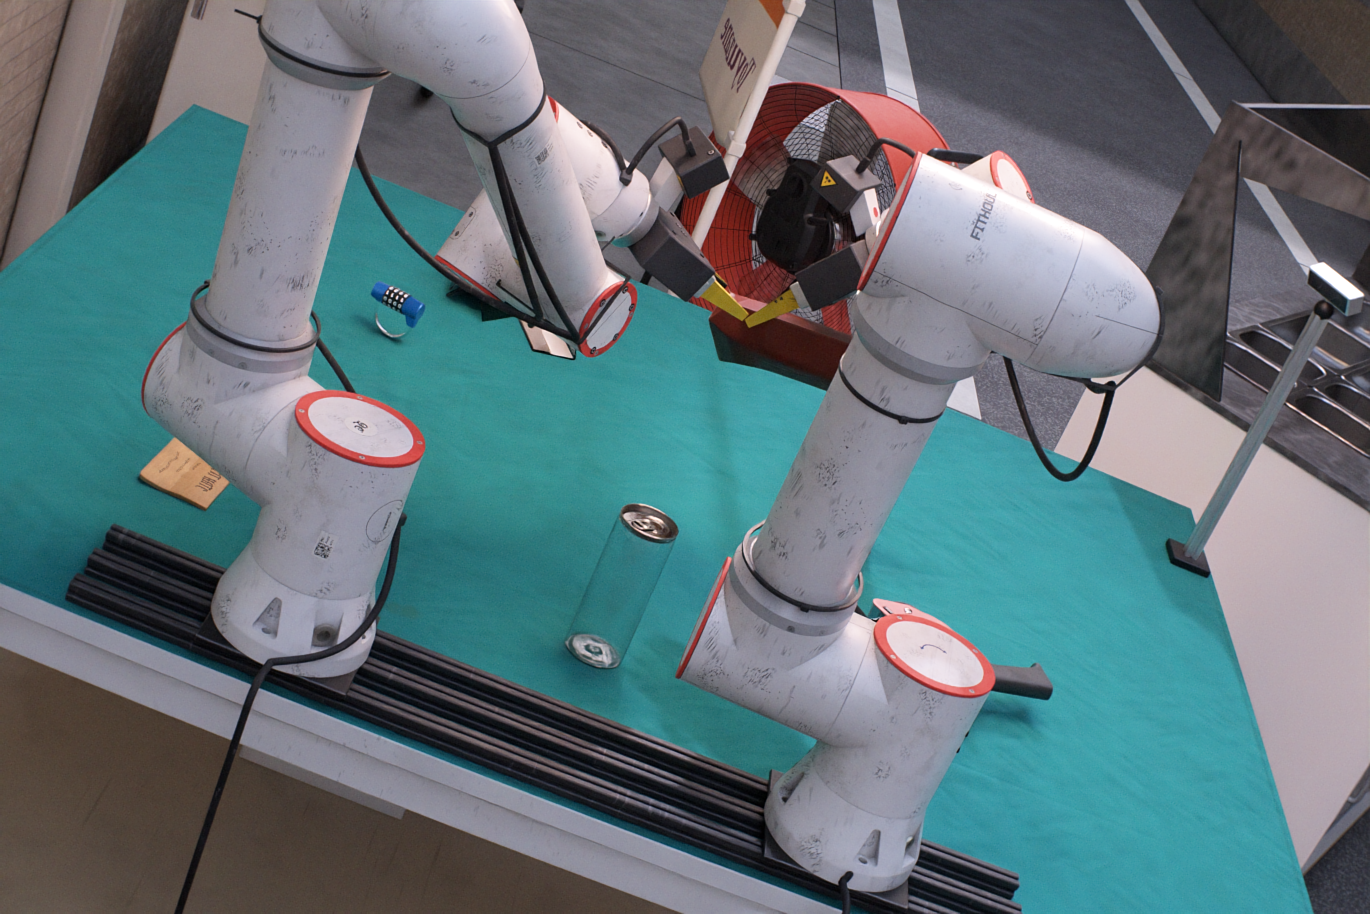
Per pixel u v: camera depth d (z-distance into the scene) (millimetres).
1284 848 2233
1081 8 11335
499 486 2270
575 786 1805
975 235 1519
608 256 5082
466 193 5086
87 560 1813
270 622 1768
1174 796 2243
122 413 2091
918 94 7900
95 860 2200
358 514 1723
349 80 1622
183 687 1797
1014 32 9860
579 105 6079
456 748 1801
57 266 2316
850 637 1770
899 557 2506
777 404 2774
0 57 3190
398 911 2327
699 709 2028
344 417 1749
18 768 2278
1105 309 1525
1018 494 2827
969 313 1538
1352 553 2990
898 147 2090
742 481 2522
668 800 1862
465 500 2213
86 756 2345
